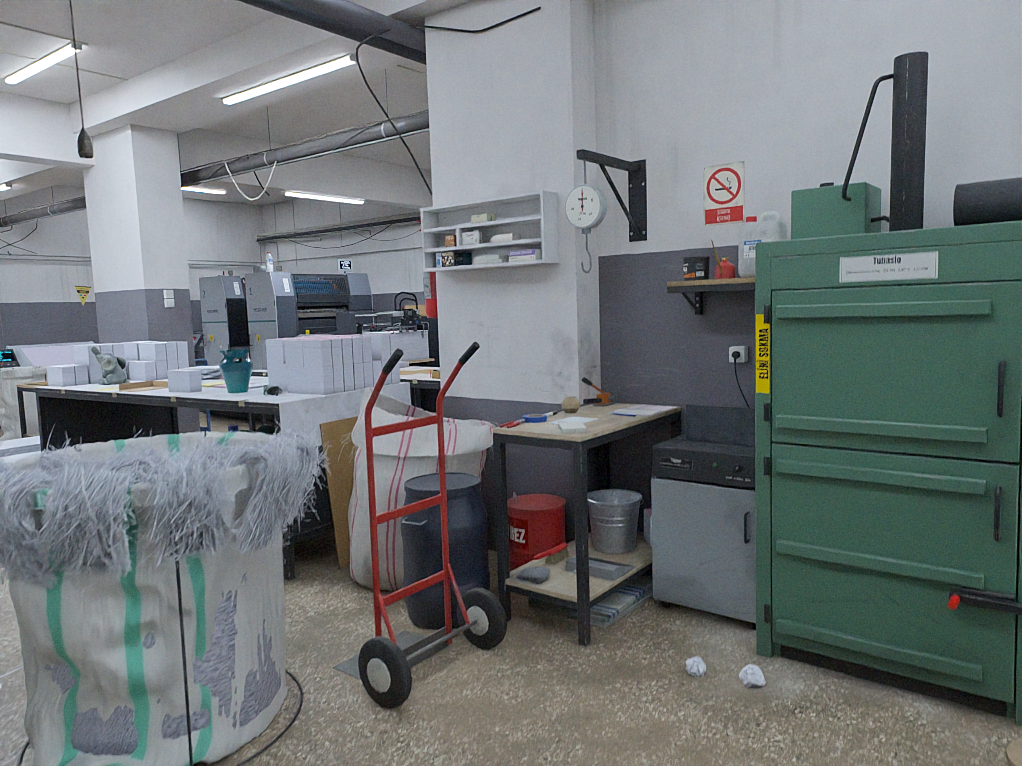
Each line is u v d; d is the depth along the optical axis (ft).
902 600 8.578
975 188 8.842
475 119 13.364
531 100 12.592
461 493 10.625
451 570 10.026
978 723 8.088
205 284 33.379
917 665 8.463
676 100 11.784
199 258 40.093
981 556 8.059
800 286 8.928
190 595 7.346
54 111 21.423
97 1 14.780
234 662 7.886
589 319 12.772
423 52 14.719
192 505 6.991
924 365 8.201
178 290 22.093
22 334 33.656
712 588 10.625
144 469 7.333
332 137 18.920
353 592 12.292
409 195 32.514
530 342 13.105
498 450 10.679
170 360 18.249
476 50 13.198
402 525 10.870
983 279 7.811
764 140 11.018
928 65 9.683
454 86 13.585
